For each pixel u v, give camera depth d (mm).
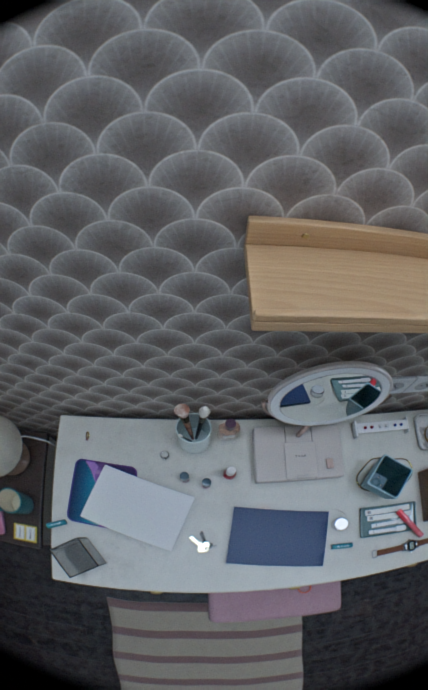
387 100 234
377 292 363
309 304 347
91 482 758
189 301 492
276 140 283
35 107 228
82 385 728
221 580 651
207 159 302
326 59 205
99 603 1114
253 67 216
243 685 887
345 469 815
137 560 665
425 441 851
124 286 459
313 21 171
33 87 209
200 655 993
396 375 733
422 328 347
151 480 778
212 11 166
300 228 367
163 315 519
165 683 873
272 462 792
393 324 341
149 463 801
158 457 811
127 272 436
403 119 250
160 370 671
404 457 834
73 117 246
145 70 214
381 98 233
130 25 172
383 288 367
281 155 298
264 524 724
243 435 856
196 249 407
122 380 708
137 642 1010
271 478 770
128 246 397
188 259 421
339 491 783
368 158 295
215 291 475
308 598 847
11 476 915
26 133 251
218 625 1097
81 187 318
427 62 188
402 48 181
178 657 979
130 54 198
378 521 736
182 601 1164
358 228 367
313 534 712
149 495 747
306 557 679
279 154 297
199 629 1080
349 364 545
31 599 1064
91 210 346
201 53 203
